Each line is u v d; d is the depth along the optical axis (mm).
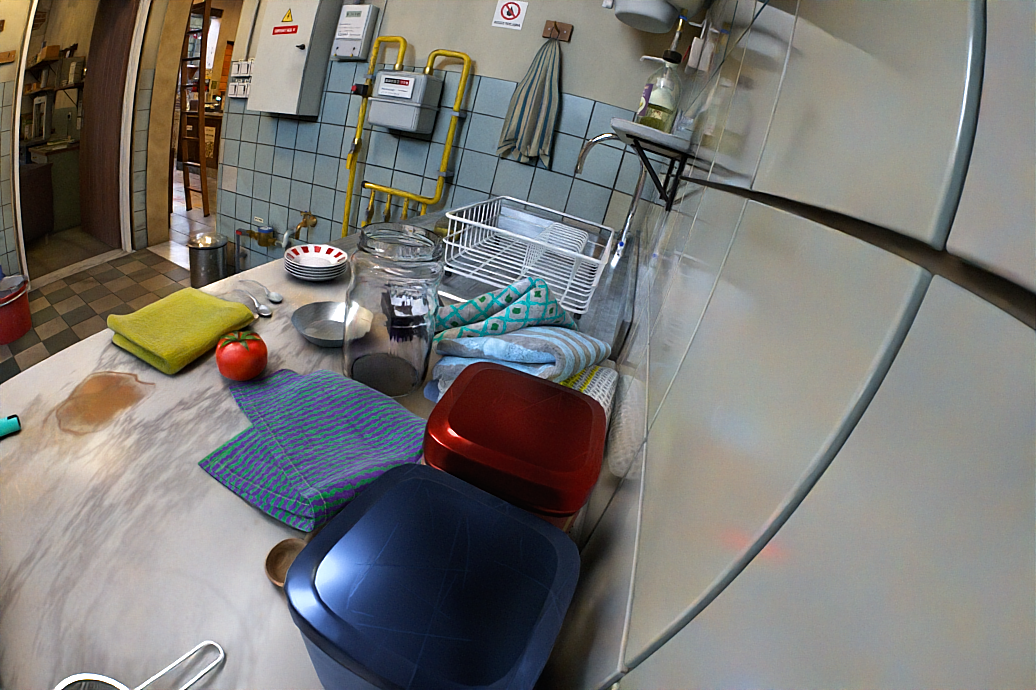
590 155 1464
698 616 89
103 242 2341
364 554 147
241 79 1741
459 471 220
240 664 164
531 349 417
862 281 73
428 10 1397
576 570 165
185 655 147
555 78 1347
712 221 260
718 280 209
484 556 161
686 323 250
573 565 167
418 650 118
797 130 130
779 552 70
